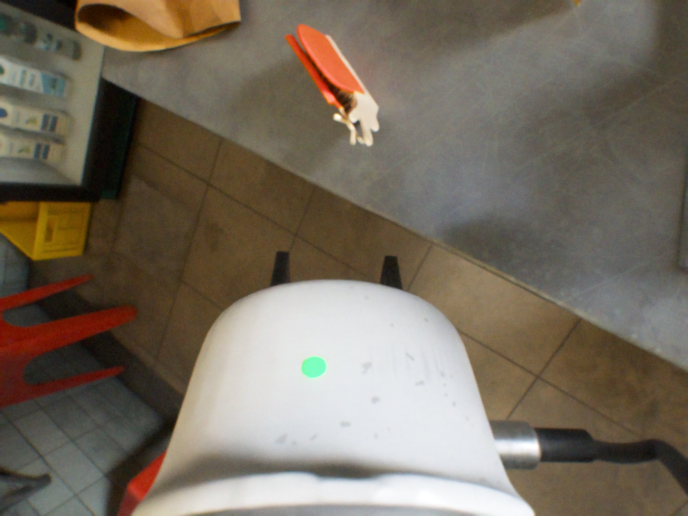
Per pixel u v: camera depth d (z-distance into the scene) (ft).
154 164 4.609
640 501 2.924
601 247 0.822
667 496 2.843
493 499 0.173
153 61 1.288
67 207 4.931
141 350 5.243
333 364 0.244
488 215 0.909
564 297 0.866
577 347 2.952
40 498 3.857
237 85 1.159
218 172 4.207
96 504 4.012
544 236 0.865
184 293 4.718
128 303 5.213
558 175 0.836
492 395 3.286
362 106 0.892
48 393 4.617
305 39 0.853
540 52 0.817
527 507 0.195
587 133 0.803
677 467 0.261
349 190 1.053
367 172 1.023
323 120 1.055
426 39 0.911
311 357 0.246
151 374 5.228
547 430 0.296
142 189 4.762
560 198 0.841
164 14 1.200
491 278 3.148
